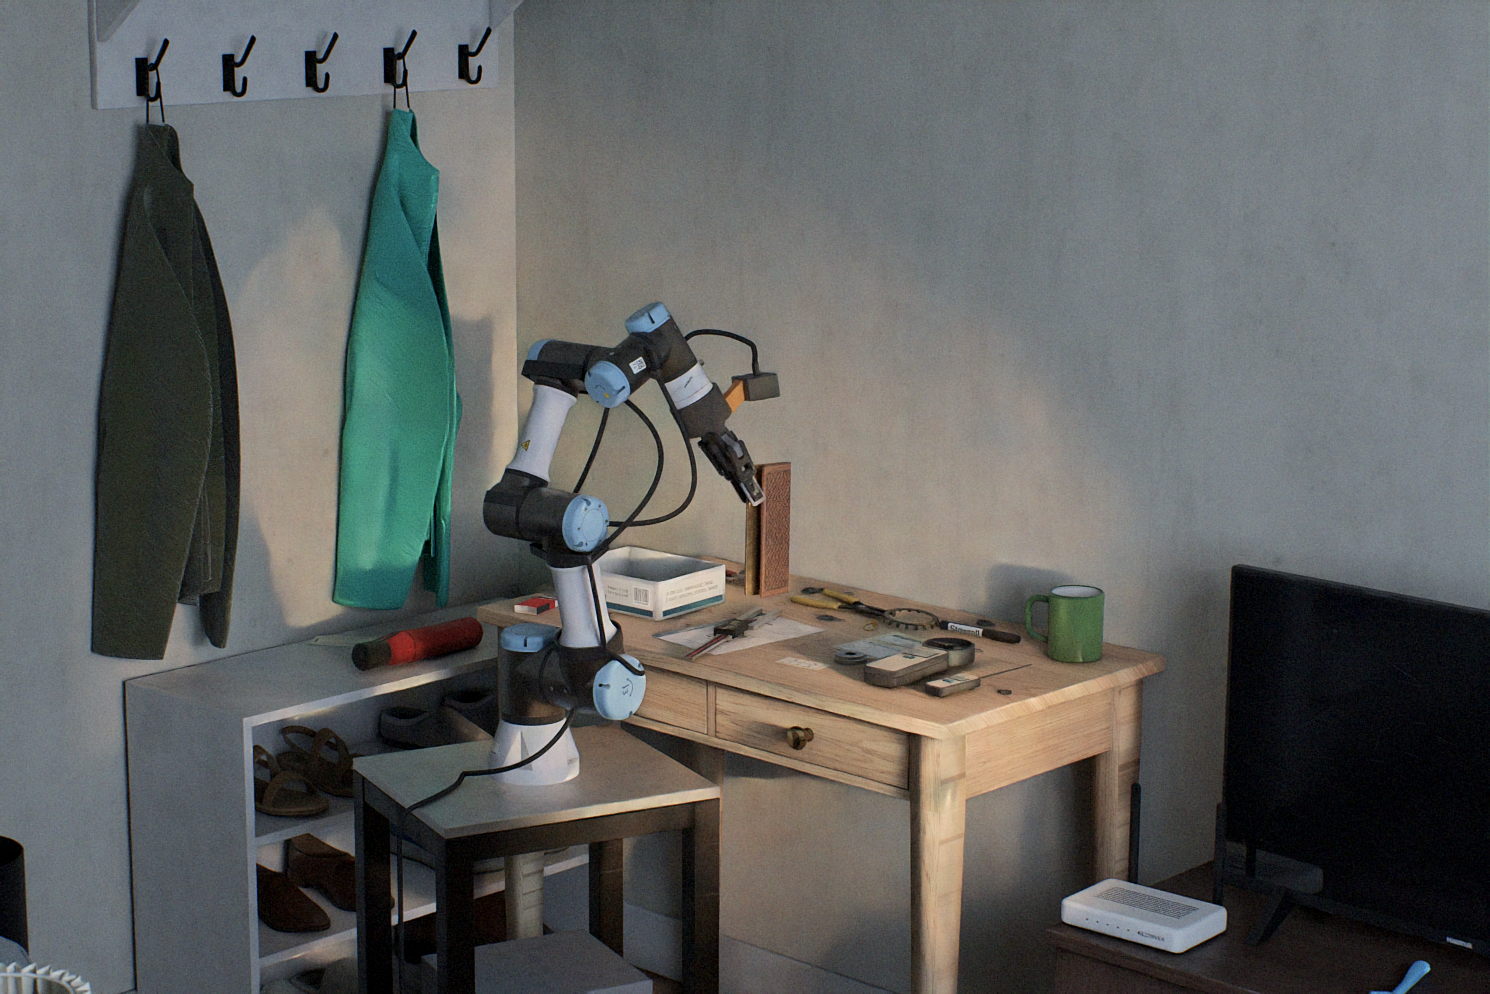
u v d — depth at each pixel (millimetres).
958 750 3821
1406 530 3833
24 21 4193
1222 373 3999
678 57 4630
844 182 4425
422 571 4909
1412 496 3819
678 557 4448
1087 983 3794
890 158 4355
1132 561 4151
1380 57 3759
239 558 4619
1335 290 3855
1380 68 3761
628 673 3908
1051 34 4117
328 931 4479
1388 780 3661
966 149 4253
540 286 4931
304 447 4684
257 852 4686
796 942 4731
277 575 4680
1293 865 3780
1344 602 3669
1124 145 4057
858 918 4627
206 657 4598
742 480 3943
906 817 4524
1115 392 4129
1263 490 3979
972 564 4358
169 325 4300
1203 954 3723
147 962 4537
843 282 4456
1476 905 3599
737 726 4070
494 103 4878
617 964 4118
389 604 4758
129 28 4305
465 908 3834
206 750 4344
